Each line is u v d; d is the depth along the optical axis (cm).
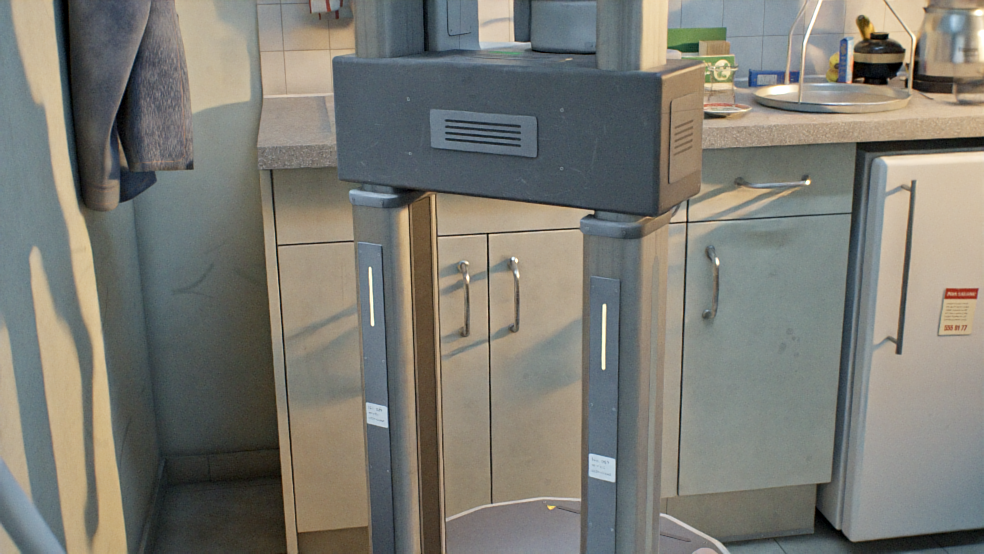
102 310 210.7
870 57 255.0
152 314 265.0
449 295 214.2
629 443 145.1
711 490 235.4
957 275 224.1
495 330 217.7
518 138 142.1
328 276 209.3
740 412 231.4
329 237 207.3
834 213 223.8
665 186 136.7
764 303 225.5
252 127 256.9
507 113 142.1
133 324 246.2
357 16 150.3
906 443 233.0
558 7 157.6
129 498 227.2
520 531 202.1
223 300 266.8
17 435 145.8
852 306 230.3
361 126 153.9
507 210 211.5
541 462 227.1
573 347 221.3
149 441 258.8
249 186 260.5
